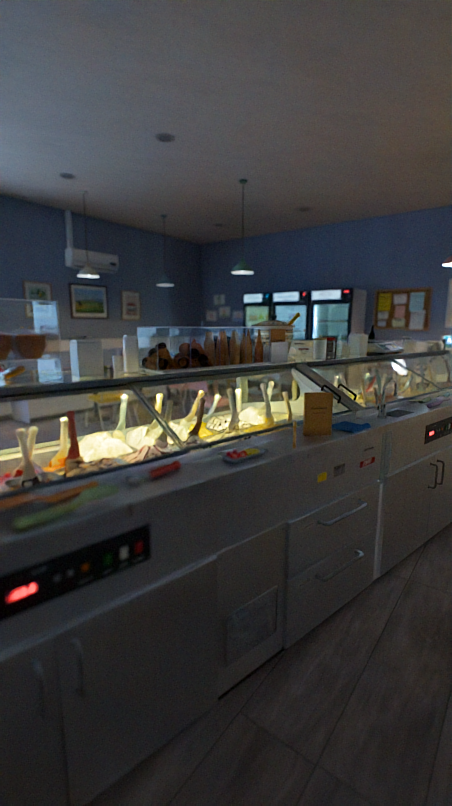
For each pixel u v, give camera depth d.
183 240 8.520
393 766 1.285
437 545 2.583
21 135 3.862
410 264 6.470
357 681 1.592
